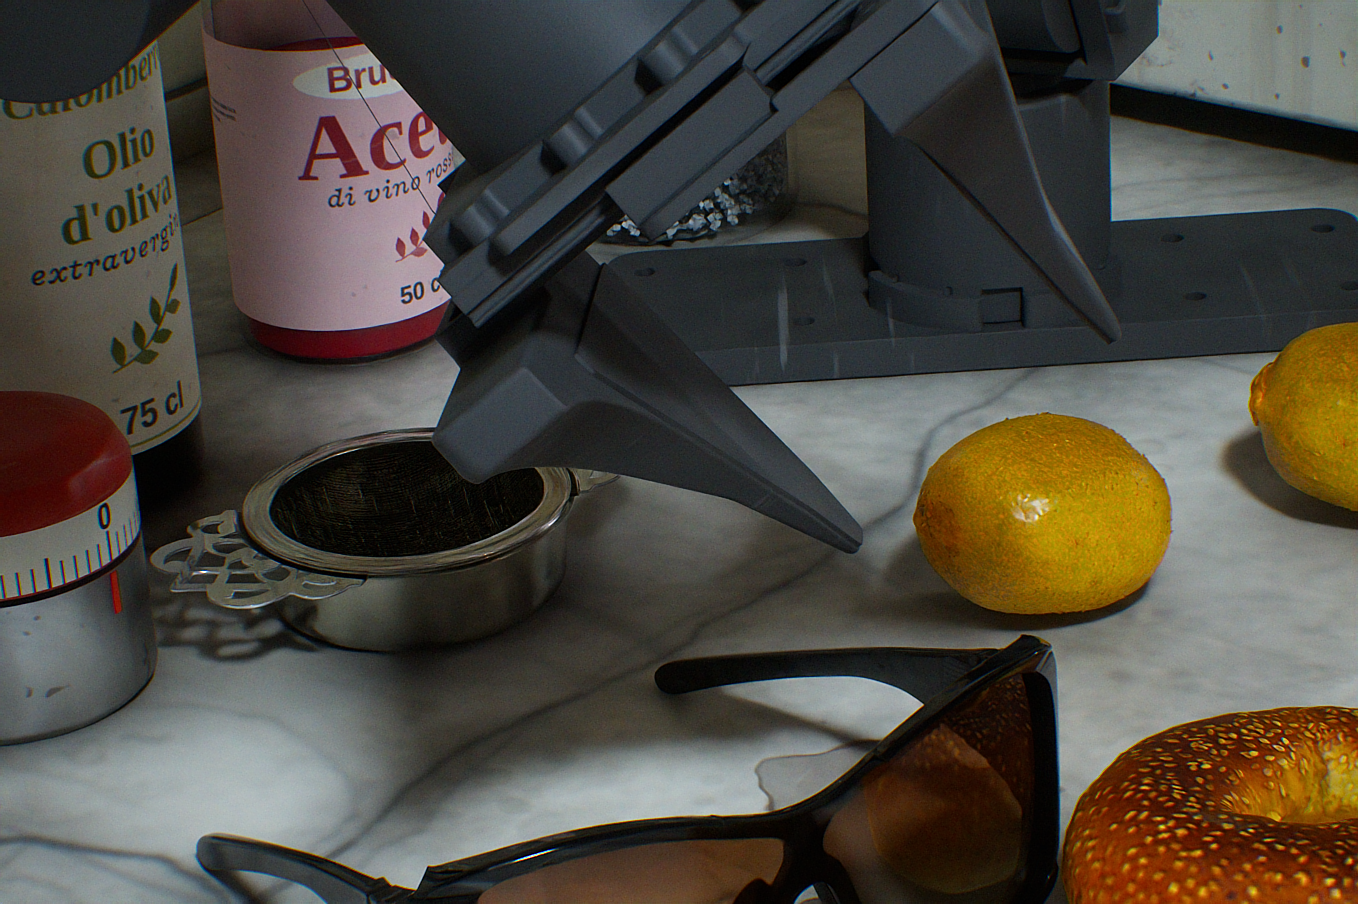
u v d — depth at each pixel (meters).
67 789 0.779
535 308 0.632
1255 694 0.785
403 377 0.963
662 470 0.645
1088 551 0.795
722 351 0.940
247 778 0.778
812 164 1.086
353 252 0.953
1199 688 0.789
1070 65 0.915
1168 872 0.672
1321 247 0.977
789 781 0.764
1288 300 0.947
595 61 0.598
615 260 0.999
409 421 0.938
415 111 0.948
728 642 0.820
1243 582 0.831
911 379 0.943
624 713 0.794
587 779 0.769
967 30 0.573
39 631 0.785
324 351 0.967
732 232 1.041
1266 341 0.943
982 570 0.797
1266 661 0.798
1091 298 0.662
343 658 0.824
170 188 0.883
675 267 0.992
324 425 0.939
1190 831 0.678
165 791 0.775
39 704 0.792
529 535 0.818
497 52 0.599
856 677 0.802
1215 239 0.987
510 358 0.604
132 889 0.741
